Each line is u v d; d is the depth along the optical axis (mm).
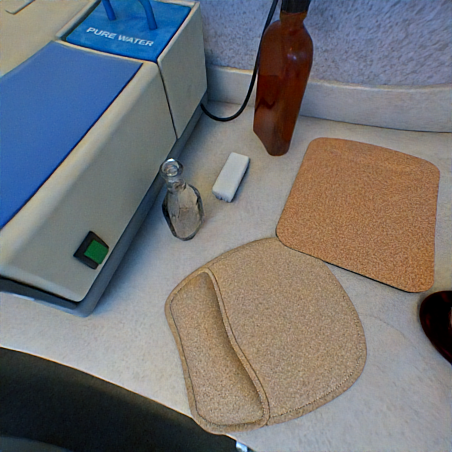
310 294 328
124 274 359
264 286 336
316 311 318
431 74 416
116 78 295
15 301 348
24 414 1055
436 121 450
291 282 337
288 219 382
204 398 271
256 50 449
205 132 497
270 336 307
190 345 294
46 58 313
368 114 466
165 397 286
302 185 414
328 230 370
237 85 497
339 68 434
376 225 371
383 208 386
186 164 458
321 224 375
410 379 289
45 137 249
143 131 318
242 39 443
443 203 394
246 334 309
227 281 342
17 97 278
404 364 295
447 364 297
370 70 425
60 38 343
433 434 273
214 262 356
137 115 298
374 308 323
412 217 376
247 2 402
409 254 347
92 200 262
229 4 411
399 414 277
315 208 390
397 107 444
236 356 294
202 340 290
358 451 265
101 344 316
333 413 275
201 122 512
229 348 295
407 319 316
